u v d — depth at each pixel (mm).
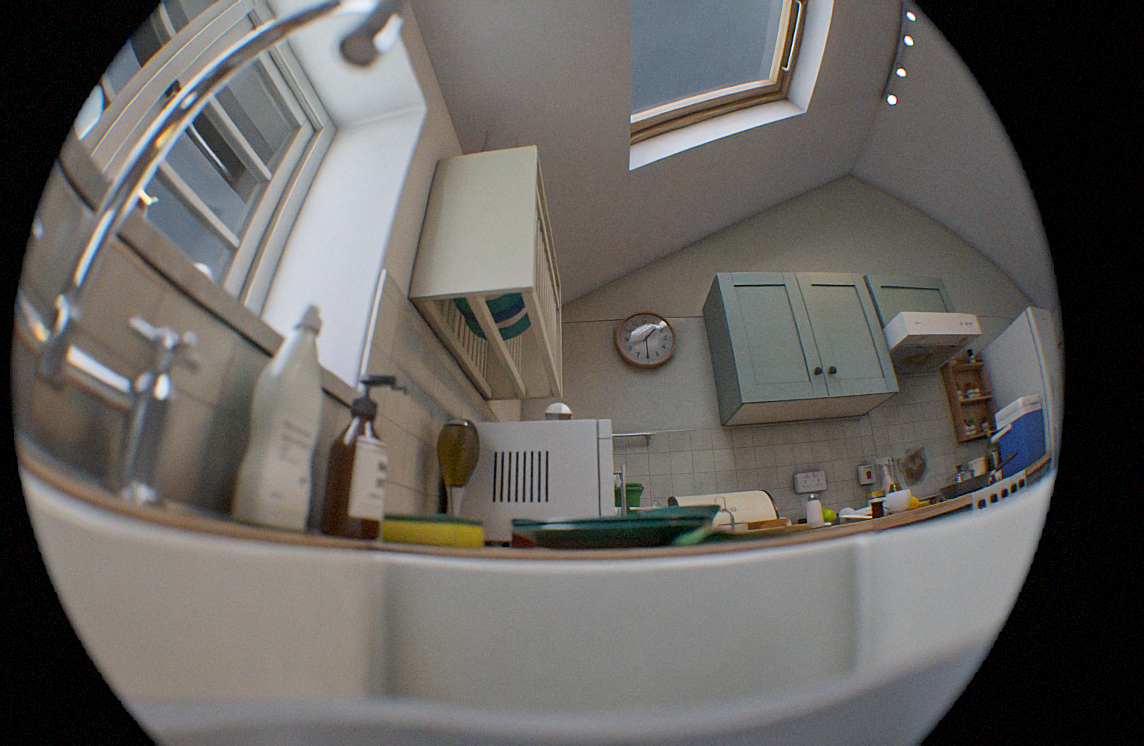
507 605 298
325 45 691
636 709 251
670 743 101
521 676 273
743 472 1714
